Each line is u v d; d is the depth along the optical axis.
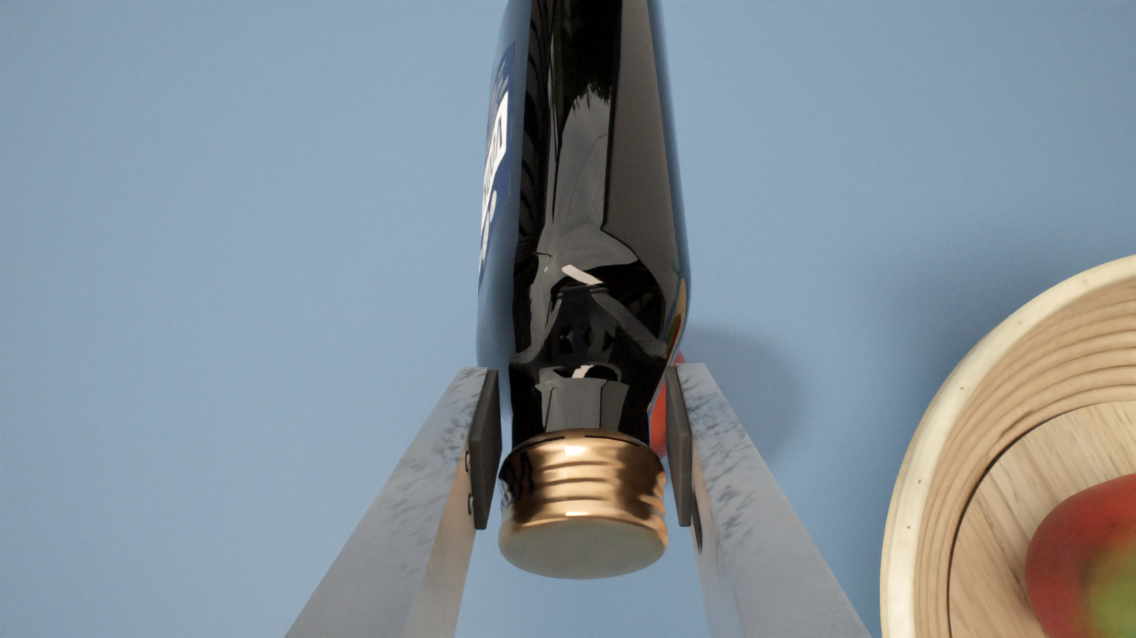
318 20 0.407
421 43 0.406
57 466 0.349
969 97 0.411
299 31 0.405
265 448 0.355
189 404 0.358
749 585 0.112
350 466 0.354
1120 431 0.361
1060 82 0.415
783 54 0.413
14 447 0.351
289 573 0.342
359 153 0.390
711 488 0.135
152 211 0.379
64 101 0.391
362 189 0.386
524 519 0.165
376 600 0.111
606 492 0.165
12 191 0.379
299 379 0.363
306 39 0.404
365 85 0.399
